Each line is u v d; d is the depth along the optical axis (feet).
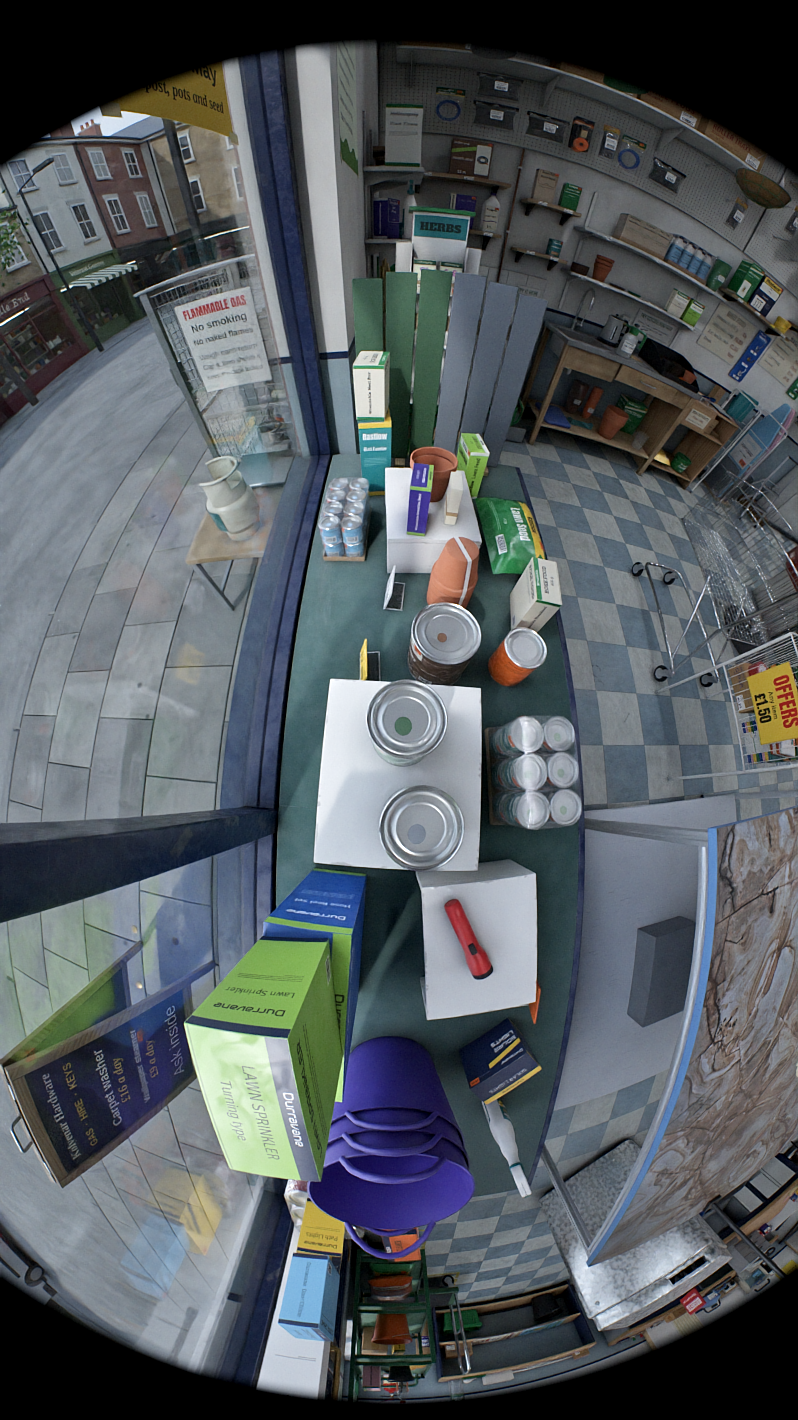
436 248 1.329
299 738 2.395
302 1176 0.412
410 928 2.070
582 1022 2.775
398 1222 0.616
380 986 1.949
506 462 6.045
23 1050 0.956
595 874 3.278
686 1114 0.767
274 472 3.735
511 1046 1.581
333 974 1.126
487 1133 1.532
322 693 2.485
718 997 1.013
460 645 2.060
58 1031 1.451
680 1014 2.681
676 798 4.231
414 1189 0.841
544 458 6.200
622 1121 2.646
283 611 2.627
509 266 2.868
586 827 2.702
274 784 2.275
